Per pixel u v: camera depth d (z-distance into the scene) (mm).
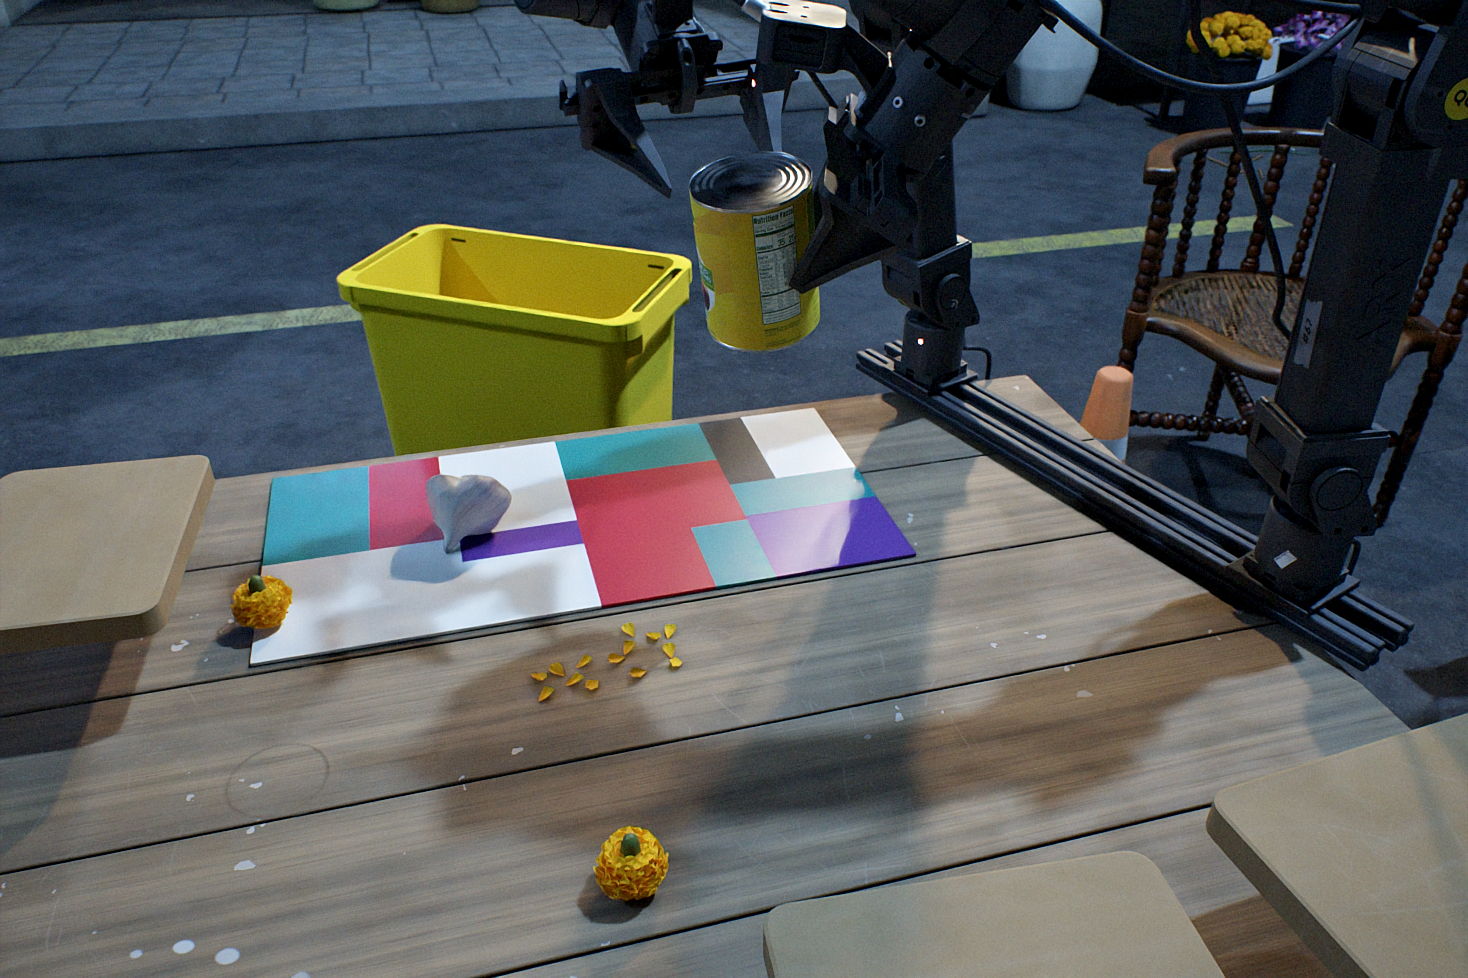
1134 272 3502
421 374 1835
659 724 757
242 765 723
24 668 799
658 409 1929
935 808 697
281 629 831
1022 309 3255
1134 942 517
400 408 1892
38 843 670
